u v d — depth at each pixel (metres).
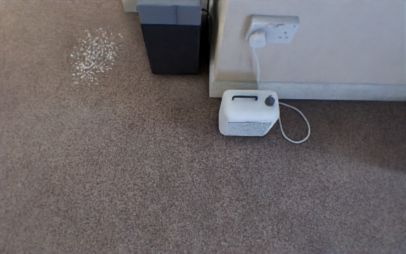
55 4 1.427
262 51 0.953
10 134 1.153
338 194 1.093
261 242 1.019
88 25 1.381
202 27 1.394
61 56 1.307
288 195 1.086
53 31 1.361
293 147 1.163
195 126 1.188
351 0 0.740
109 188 1.079
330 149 1.163
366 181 1.115
